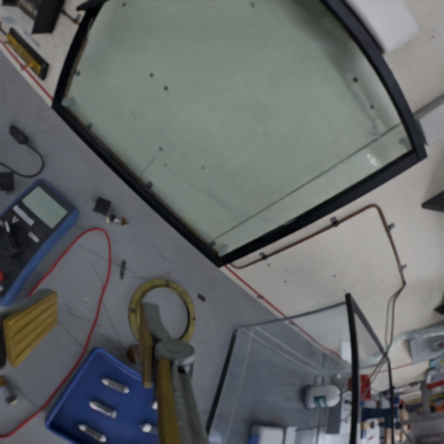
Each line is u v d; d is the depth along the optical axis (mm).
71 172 298
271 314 507
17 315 59
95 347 206
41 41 211
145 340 76
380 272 331
